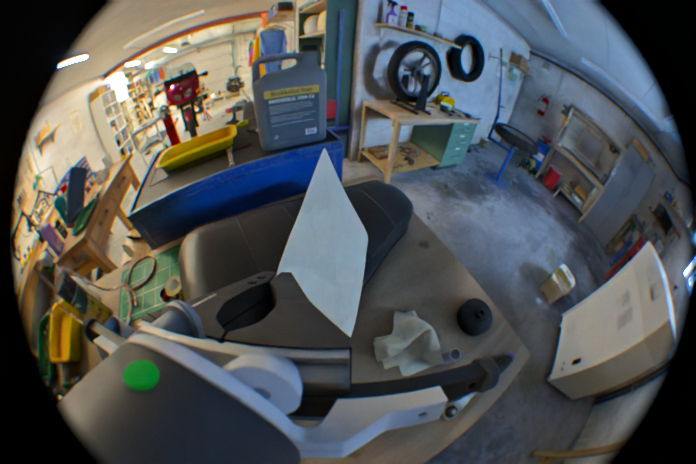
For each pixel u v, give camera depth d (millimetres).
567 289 1107
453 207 1911
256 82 381
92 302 200
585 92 1306
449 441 217
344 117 1918
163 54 2799
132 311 295
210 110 4097
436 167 2291
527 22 908
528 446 520
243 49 4978
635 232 921
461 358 323
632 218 1099
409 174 2210
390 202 433
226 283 287
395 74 1336
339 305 235
